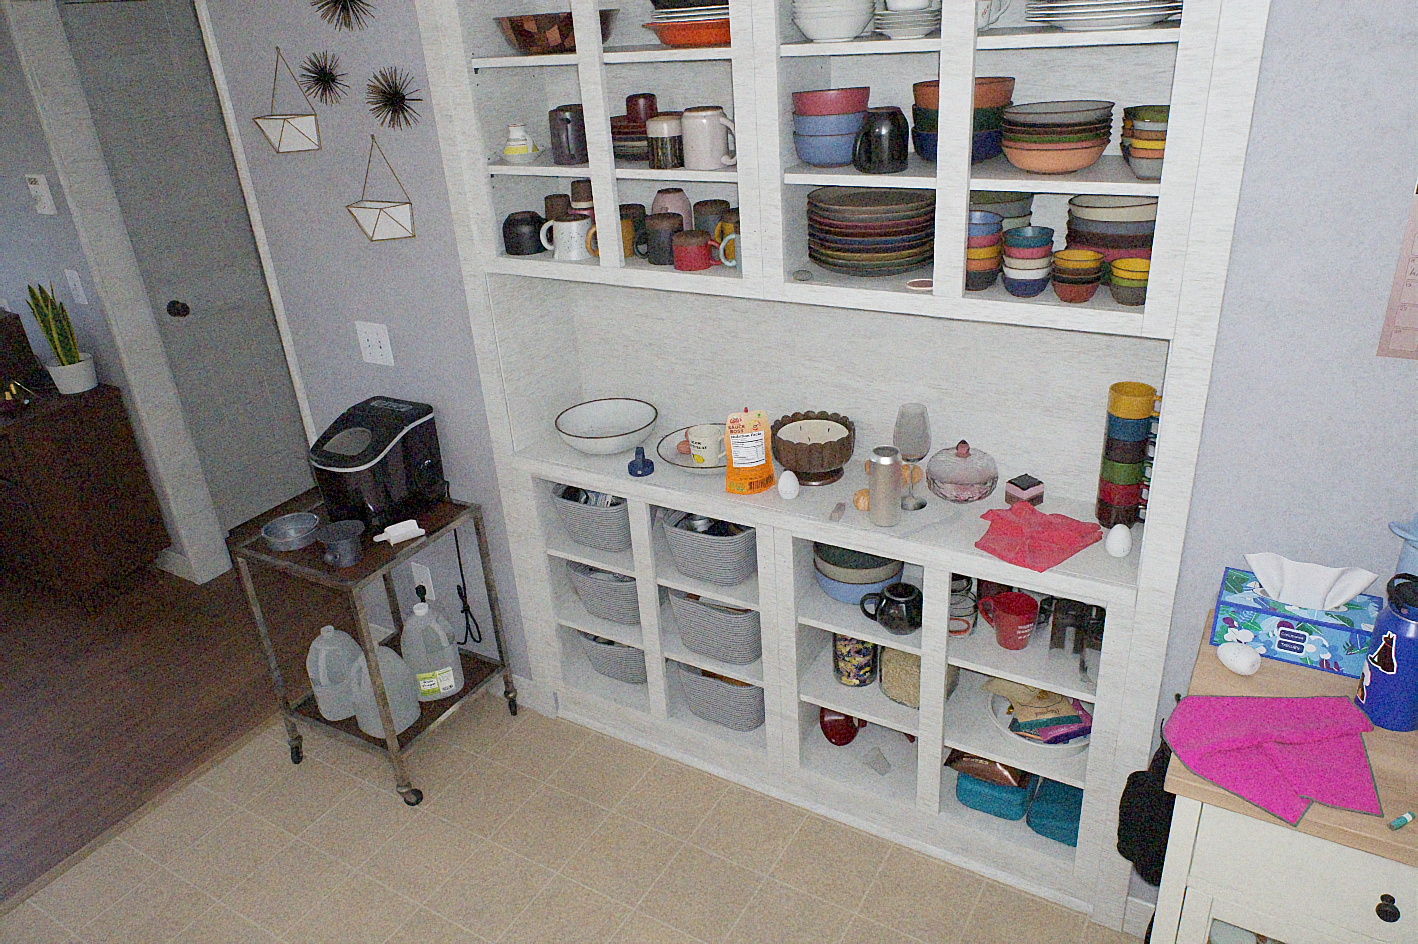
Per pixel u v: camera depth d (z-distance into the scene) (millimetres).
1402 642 1416
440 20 2155
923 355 2219
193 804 2738
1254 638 1647
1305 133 1442
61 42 3093
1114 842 2092
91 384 3479
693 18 1937
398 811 2662
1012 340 2099
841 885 2346
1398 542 1595
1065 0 1584
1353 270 1479
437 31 2161
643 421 2657
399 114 2339
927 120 1817
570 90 2418
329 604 3634
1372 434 1552
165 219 3755
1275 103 1446
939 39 1666
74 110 3158
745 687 2544
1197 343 1615
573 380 2756
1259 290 1554
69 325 3455
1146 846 1780
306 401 2987
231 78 2593
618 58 1997
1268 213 1506
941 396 2236
